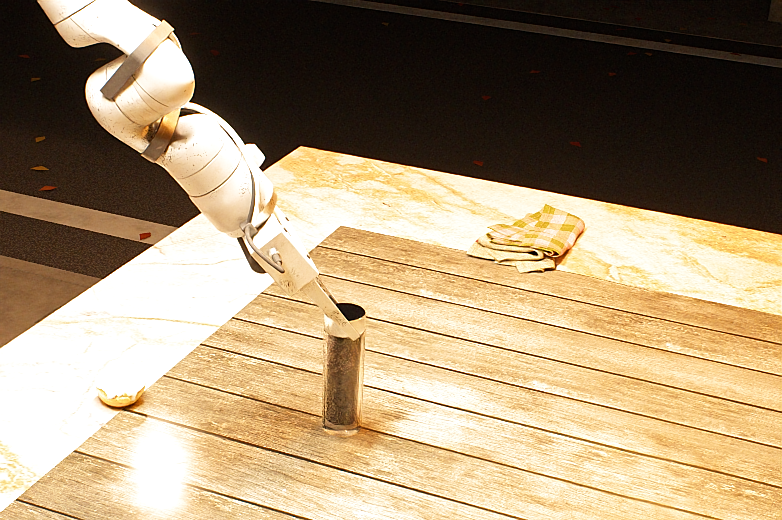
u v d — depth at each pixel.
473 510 1.364
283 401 1.549
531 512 1.366
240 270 1.883
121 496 1.360
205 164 1.268
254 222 1.304
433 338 1.712
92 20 1.189
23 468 1.403
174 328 1.711
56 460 1.419
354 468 1.426
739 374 1.659
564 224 2.048
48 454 1.429
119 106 1.223
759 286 1.910
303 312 1.764
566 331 1.747
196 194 1.292
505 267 1.926
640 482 1.426
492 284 1.871
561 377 1.632
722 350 1.716
